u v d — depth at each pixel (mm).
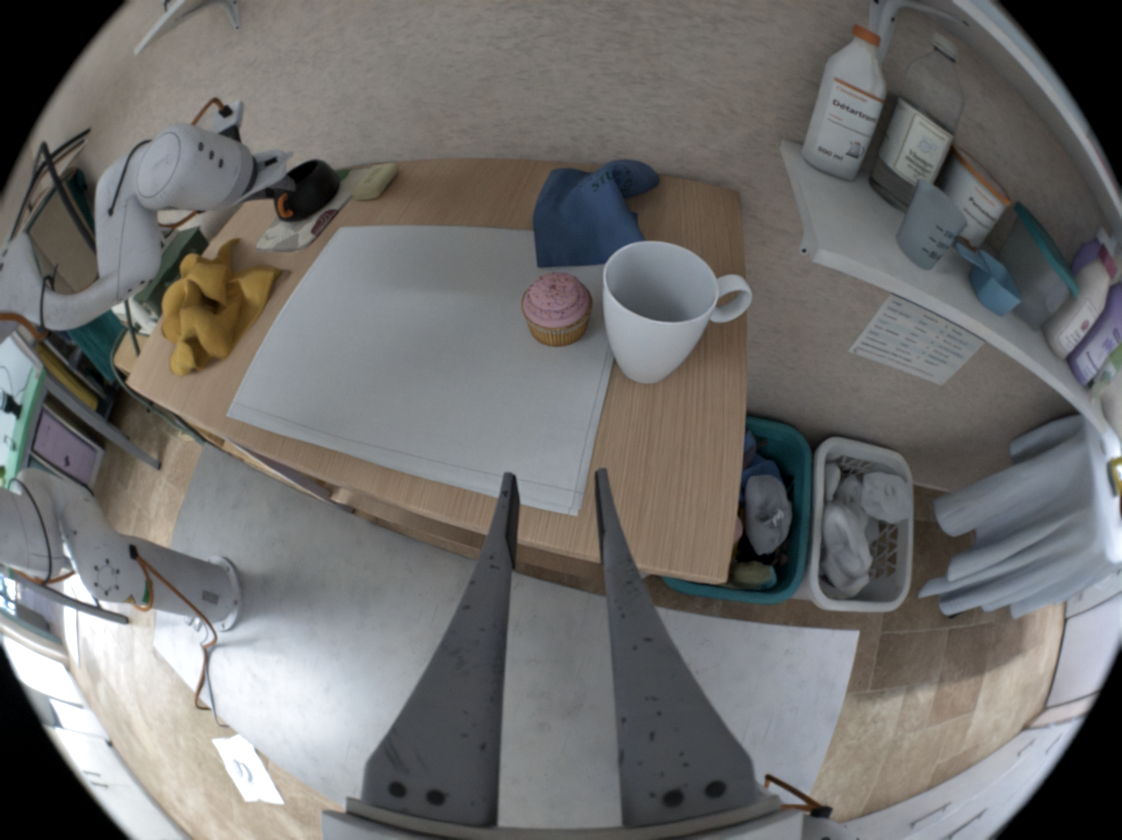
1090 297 131
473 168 531
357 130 523
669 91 399
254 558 487
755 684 401
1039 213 214
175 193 173
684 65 358
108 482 1267
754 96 364
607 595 125
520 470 330
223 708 368
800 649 413
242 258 497
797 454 971
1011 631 766
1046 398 483
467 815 58
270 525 510
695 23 297
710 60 340
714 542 300
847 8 185
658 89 400
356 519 515
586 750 380
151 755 591
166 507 1216
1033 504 476
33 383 475
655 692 85
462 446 341
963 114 206
